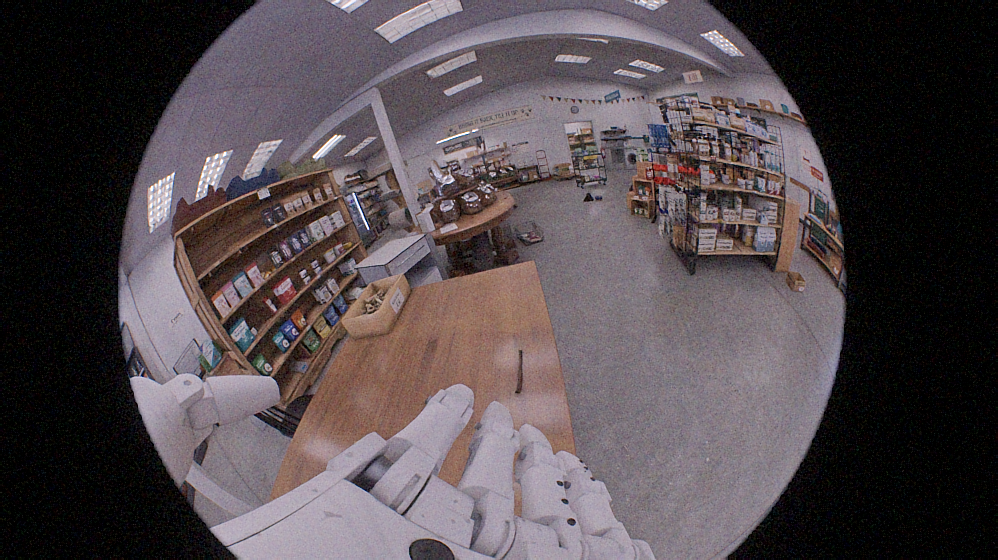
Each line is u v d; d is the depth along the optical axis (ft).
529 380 1.931
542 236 10.617
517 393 1.852
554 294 6.661
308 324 6.661
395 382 2.330
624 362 3.995
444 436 0.166
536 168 25.310
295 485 1.172
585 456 2.774
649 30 4.236
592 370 4.153
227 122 2.954
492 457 0.168
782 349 1.629
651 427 2.664
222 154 4.275
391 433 1.760
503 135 23.547
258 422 4.563
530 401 1.746
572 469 0.215
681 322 4.093
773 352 1.836
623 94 18.034
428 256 5.697
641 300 5.218
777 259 2.836
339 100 8.654
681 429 2.316
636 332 4.478
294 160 10.969
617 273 6.522
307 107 7.116
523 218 13.893
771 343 2.014
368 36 4.483
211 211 2.814
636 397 3.266
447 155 25.305
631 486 1.998
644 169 8.848
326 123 9.787
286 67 3.218
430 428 0.166
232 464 2.556
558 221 11.821
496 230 8.788
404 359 2.627
